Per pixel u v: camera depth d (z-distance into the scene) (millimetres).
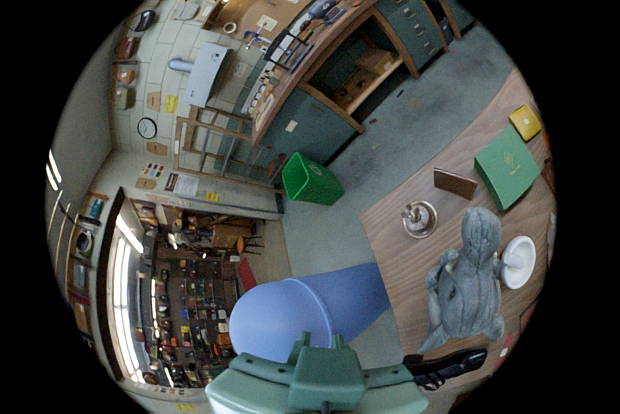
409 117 928
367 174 1243
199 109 1189
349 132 1288
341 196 1452
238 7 425
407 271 290
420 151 864
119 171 925
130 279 1533
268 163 2086
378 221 383
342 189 1423
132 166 1087
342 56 1041
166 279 2746
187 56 670
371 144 1235
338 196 1427
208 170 1864
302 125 1142
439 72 607
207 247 3527
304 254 1755
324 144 1362
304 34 799
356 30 720
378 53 764
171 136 1289
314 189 1224
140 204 1905
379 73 870
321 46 597
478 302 55
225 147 1711
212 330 2798
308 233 1760
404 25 380
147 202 1831
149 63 490
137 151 1173
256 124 1159
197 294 3180
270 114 966
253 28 661
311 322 428
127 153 1067
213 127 1080
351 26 486
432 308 124
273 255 2358
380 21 409
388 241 349
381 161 1141
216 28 545
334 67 1150
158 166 1364
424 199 287
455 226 216
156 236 2551
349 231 1312
